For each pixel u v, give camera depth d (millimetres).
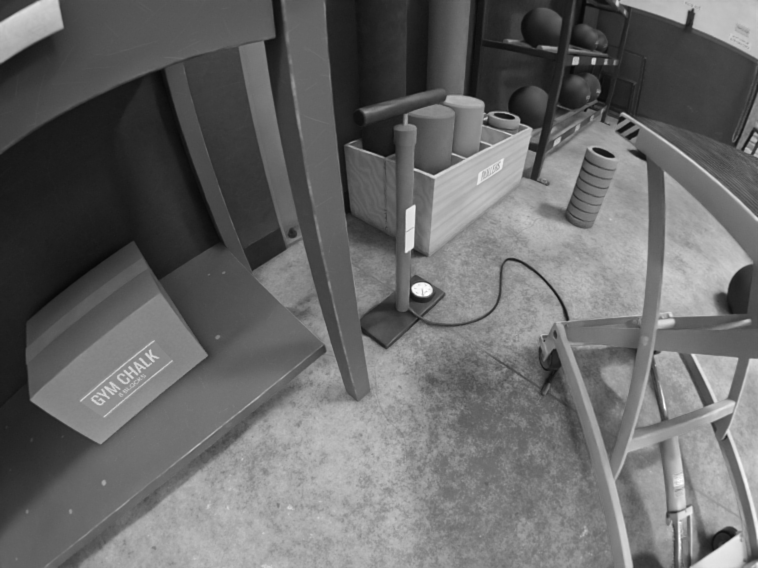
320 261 413
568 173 1594
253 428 679
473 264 1067
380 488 596
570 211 1228
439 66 1026
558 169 1621
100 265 510
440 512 558
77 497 347
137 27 130
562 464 610
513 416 703
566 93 1913
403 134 538
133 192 619
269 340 634
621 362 785
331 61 847
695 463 545
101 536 422
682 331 350
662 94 2393
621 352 808
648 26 2046
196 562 443
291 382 770
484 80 1501
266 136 911
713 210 251
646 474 558
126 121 521
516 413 707
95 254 600
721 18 1403
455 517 549
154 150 612
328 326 546
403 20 729
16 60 74
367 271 1045
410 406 730
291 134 293
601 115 2681
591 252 1120
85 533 304
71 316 413
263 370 585
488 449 650
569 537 492
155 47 149
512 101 1489
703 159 283
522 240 1161
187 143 613
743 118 1681
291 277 1028
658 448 597
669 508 424
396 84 855
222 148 755
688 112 2283
